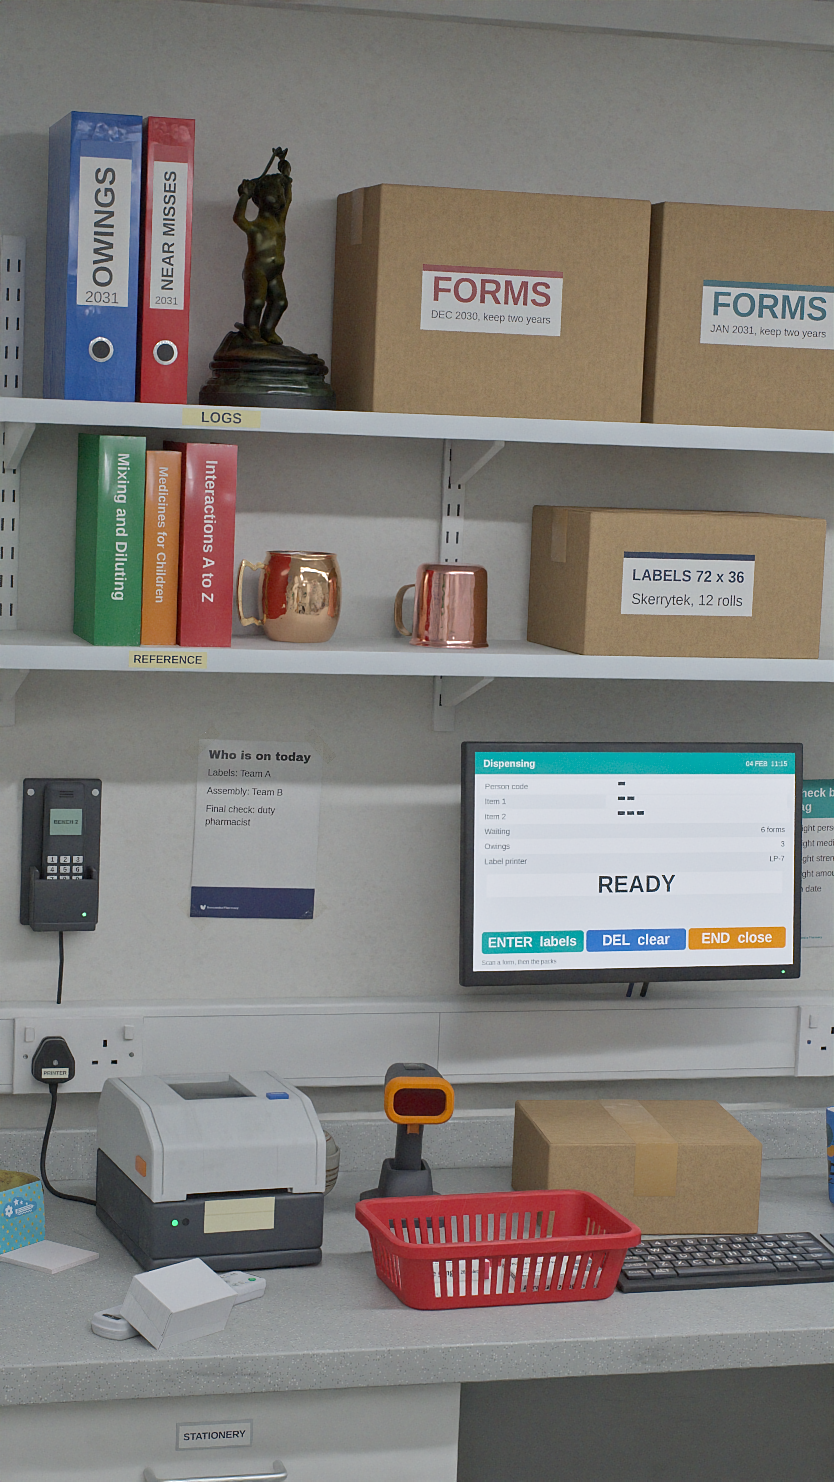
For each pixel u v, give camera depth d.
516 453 3.355
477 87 3.287
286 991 3.367
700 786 3.323
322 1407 2.790
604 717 3.425
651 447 3.396
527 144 3.311
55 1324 2.790
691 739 3.457
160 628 3.092
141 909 3.309
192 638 3.090
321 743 3.337
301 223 3.255
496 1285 2.891
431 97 3.275
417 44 3.263
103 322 2.999
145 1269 2.963
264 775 3.324
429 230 3.073
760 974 3.353
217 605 3.093
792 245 3.182
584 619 3.174
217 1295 2.763
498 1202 3.045
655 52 3.336
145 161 3.000
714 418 3.188
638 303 3.148
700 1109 3.330
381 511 3.322
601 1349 2.819
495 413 3.119
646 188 3.354
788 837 3.360
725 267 3.168
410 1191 3.190
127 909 3.305
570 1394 3.461
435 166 3.286
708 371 3.179
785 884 3.360
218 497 3.078
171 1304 2.722
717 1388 3.510
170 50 3.193
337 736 3.343
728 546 3.212
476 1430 3.435
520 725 3.399
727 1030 3.469
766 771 3.349
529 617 3.344
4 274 3.166
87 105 3.177
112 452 3.033
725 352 3.181
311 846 3.350
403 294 3.074
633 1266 3.006
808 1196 3.368
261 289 3.103
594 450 3.379
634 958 3.303
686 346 3.170
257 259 3.110
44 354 3.173
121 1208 3.046
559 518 3.248
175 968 3.329
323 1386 2.750
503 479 3.355
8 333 3.175
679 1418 3.502
